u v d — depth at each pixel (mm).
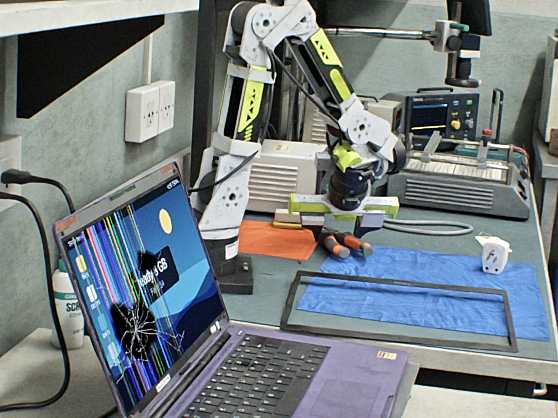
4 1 769
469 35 2427
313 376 1072
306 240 1733
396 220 1885
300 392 1026
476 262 1666
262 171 1850
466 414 1128
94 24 1117
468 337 1320
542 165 2394
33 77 1149
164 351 1013
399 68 2990
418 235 1817
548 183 2419
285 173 1843
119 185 1593
